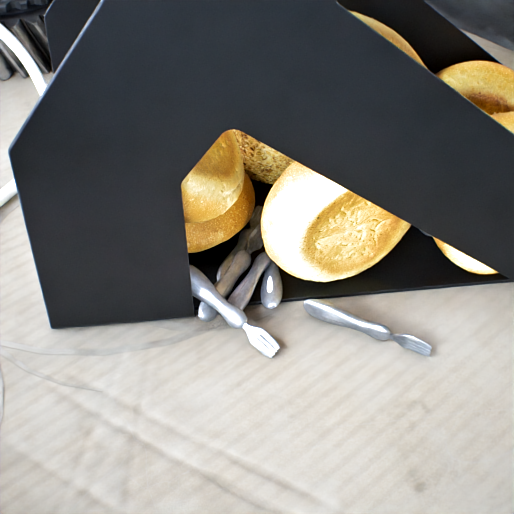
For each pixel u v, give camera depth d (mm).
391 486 304
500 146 324
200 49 284
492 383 340
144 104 295
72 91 288
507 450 317
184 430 324
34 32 526
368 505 298
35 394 338
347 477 307
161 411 331
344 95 301
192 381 343
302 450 316
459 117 313
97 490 303
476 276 386
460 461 313
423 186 333
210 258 397
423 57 413
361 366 348
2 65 533
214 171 345
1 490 303
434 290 383
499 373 344
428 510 297
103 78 287
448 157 325
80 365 349
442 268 390
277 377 344
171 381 343
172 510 297
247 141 396
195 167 335
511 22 2325
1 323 368
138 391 339
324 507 297
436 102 308
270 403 334
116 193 318
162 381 343
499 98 393
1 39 518
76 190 315
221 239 383
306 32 284
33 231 326
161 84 291
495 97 392
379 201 336
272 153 397
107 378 344
